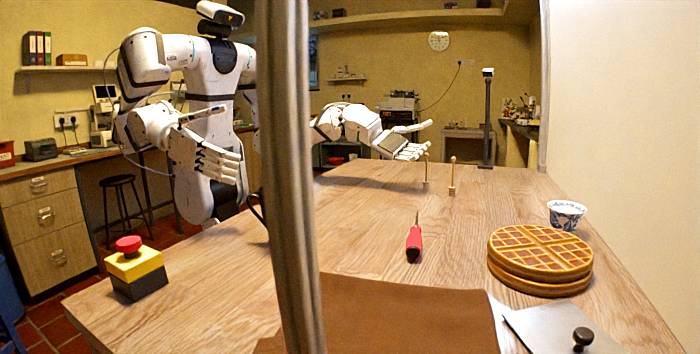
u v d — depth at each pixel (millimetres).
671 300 270
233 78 916
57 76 1628
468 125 4211
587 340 248
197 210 879
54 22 1525
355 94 4633
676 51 284
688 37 255
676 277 270
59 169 1370
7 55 1258
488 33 3843
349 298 385
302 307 165
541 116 1084
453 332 316
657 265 316
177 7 2610
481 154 4236
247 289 417
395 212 731
